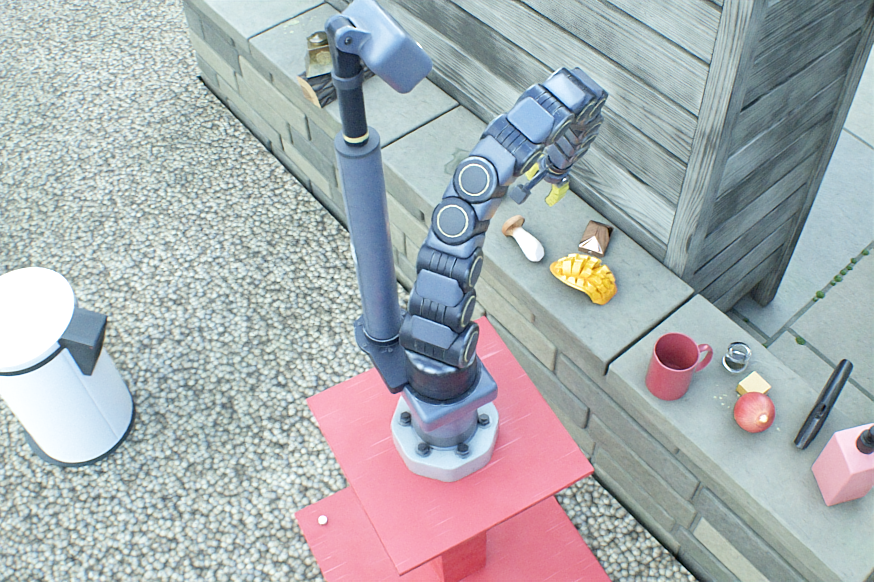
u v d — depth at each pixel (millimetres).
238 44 2379
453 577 1718
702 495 1567
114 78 2874
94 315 1714
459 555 1639
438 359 1130
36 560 1791
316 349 2145
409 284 2252
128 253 2362
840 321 2267
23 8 3209
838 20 1489
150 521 1857
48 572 1774
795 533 1333
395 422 1319
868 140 2721
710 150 1436
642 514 1837
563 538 1803
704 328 1597
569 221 1776
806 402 1487
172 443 1983
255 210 2451
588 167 1755
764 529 1457
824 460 1349
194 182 2532
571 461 1318
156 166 2582
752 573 1569
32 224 2447
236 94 2632
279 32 2226
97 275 2315
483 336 1471
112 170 2579
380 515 1270
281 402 2050
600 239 1714
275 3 2313
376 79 2085
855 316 2275
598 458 1866
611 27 1475
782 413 1475
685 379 1452
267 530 1843
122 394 1967
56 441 1853
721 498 1527
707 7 1272
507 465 1317
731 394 1504
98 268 2331
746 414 1410
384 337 1222
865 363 2178
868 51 1654
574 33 1565
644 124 1542
